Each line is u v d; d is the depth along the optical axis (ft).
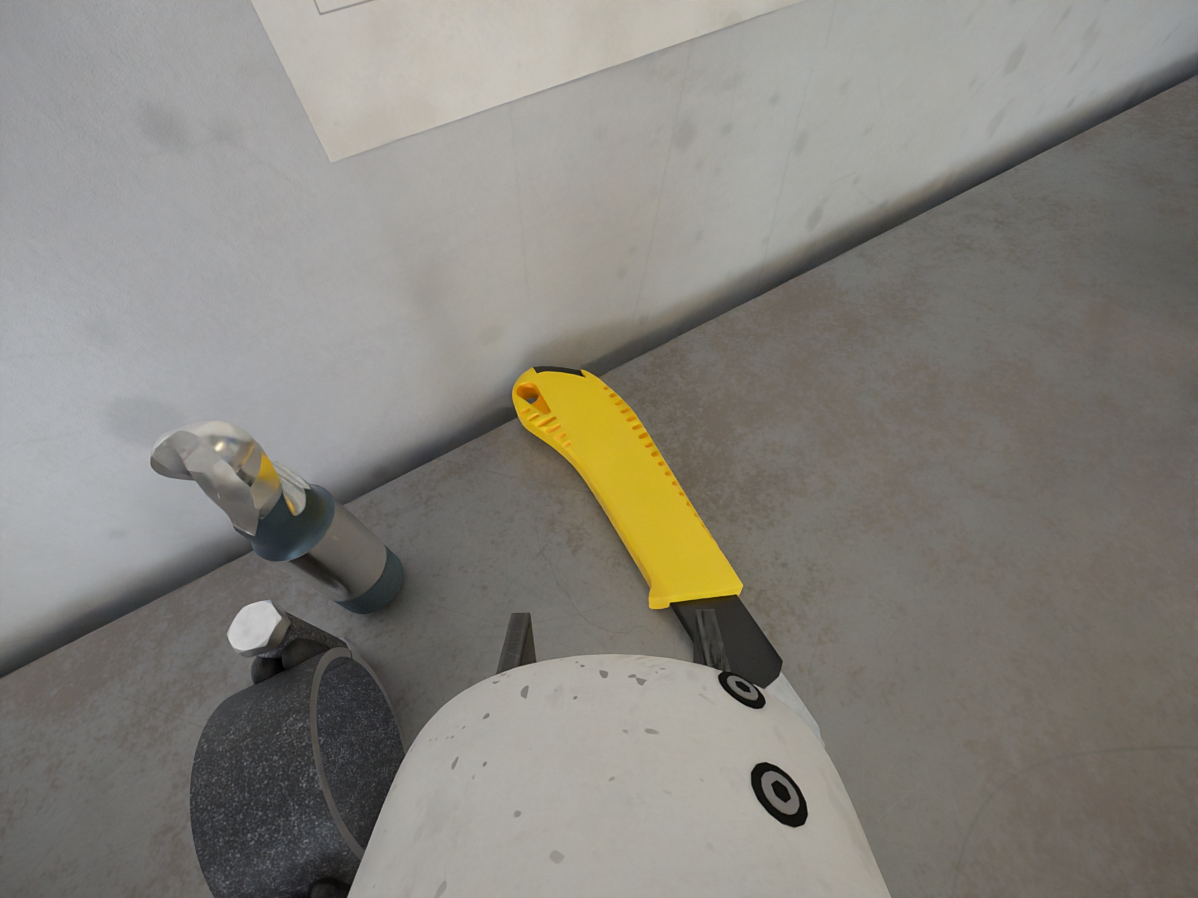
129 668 0.622
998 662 0.536
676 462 0.706
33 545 0.627
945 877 0.449
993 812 0.470
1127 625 0.543
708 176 0.751
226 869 0.361
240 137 0.456
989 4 0.791
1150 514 0.605
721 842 0.194
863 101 0.800
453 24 0.470
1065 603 0.561
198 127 0.438
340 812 0.509
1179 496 0.613
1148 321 0.761
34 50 0.366
